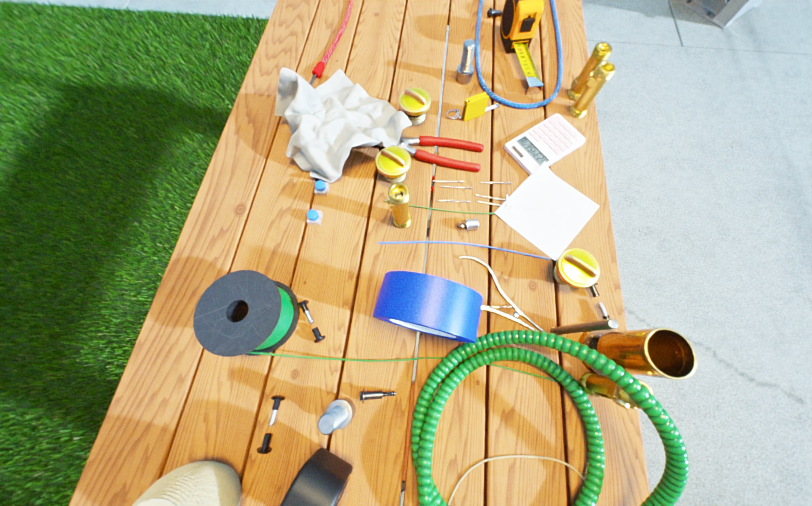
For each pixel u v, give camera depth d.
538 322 0.374
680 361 0.274
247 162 0.461
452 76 0.522
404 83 0.517
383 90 0.512
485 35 0.559
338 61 0.537
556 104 0.499
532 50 0.544
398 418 0.338
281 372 0.356
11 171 1.478
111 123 1.606
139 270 1.315
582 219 0.424
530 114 0.492
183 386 0.351
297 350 0.364
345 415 0.314
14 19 1.879
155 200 1.438
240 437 0.332
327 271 0.399
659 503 0.271
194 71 1.712
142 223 1.396
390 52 0.544
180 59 1.737
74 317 1.245
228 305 0.328
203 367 0.358
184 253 0.409
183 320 0.378
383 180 0.449
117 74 1.700
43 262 1.323
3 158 1.499
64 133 1.553
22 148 1.537
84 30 1.862
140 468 0.323
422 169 0.455
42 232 1.382
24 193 1.446
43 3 1.939
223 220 0.427
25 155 1.505
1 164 1.508
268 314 0.325
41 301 1.267
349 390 0.348
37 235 1.368
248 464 0.323
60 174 1.469
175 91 1.662
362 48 0.548
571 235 0.415
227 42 1.822
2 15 1.899
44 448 1.067
